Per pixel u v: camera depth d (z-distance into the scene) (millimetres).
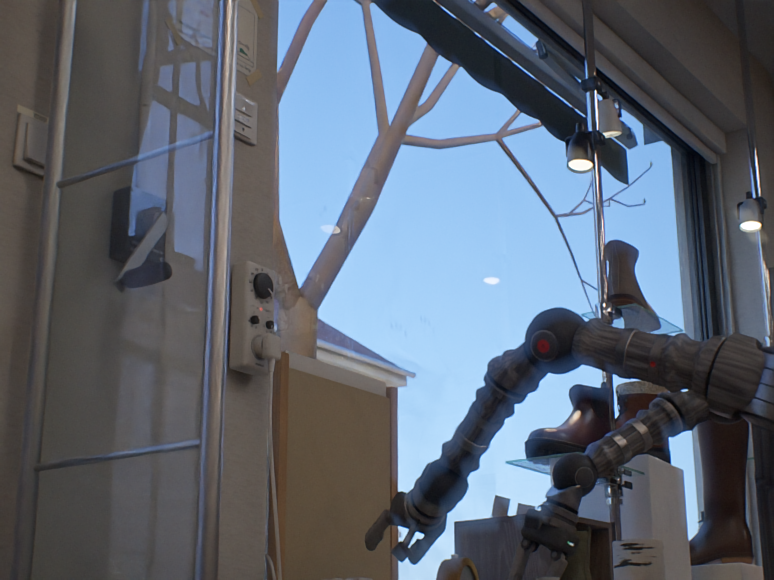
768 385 1591
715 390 1624
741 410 1670
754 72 4823
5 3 1835
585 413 2708
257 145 2258
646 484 2830
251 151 2241
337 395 2346
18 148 1798
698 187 4624
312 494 2237
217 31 1601
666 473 2930
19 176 1801
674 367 1669
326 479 2276
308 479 2235
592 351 1735
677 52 4154
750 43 4764
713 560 3096
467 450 1875
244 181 2210
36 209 1815
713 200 4644
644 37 3999
